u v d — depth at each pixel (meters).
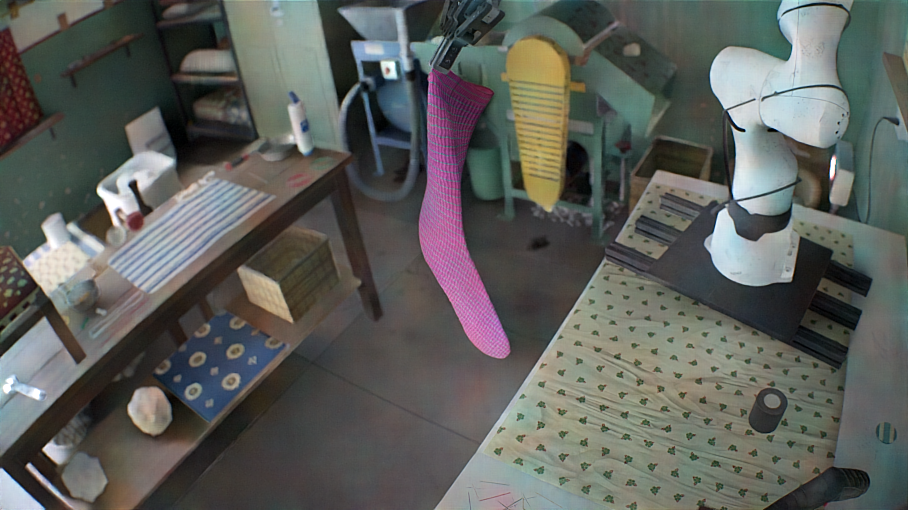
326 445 1.786
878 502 0.589
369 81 2.795
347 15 2.609
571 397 0.834
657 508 0.667
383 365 2.056
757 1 1.956
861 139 1.916
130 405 1.544
